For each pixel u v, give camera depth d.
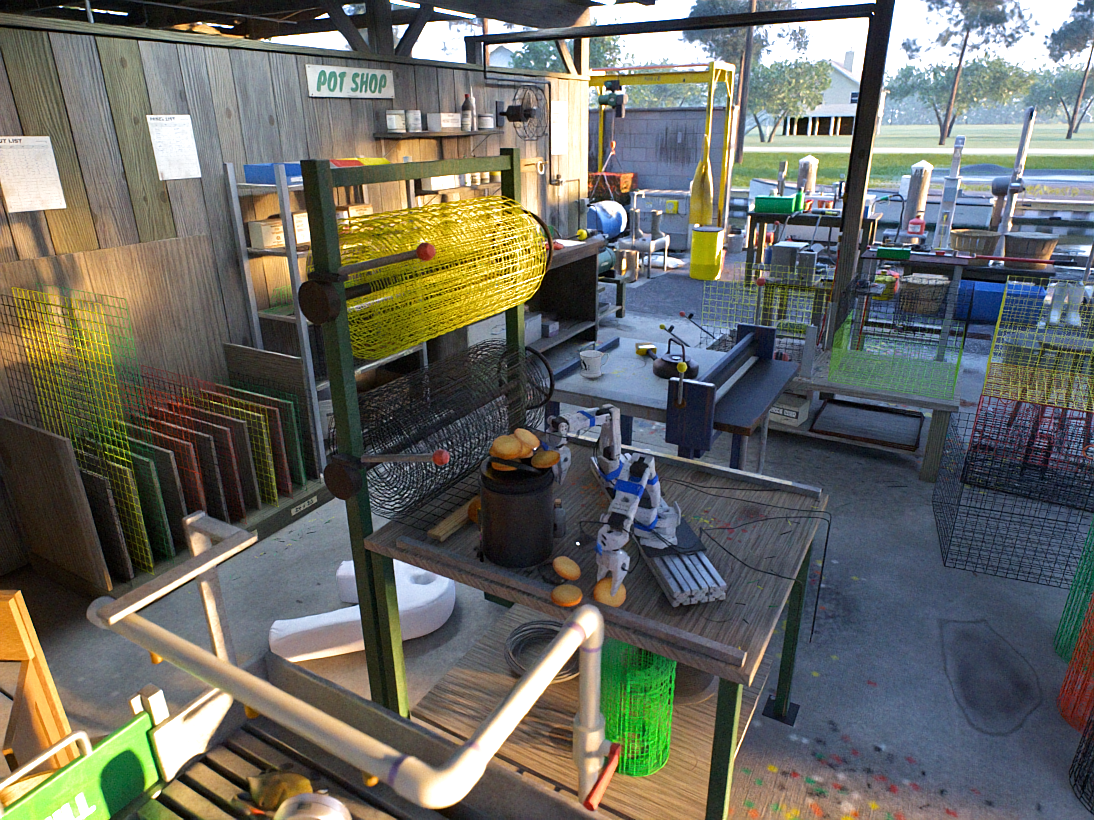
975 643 2.612
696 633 1.478
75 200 3.000
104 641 2.667
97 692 2.426
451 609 2.756
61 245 2.984
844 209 4.260
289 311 3.833
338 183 1.567
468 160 1.949
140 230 3.257
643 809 1.748
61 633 2.712
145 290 3.276
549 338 5.712
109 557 2.895
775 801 2.013
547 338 5.712
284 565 3.117
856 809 1.987
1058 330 6.456
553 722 2.004
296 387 3.495
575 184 6.705
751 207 10.376
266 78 3.678
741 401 2.537
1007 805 1.994
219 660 0.783
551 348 6.088
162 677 2.489
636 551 1.763
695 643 1.421
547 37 4.831
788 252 5.623
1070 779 2.069
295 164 3.597
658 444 4.252
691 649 1.431
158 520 2.959
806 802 2.009
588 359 2.750
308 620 2.549
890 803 2.003
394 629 1.917
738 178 21.598
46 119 2.854
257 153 3.711
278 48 3.689
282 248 3.679
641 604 1.569
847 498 3.623
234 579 3.022
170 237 3.386
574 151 6.577
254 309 3.786
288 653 2.513
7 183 2.776
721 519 1.901
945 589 2.913
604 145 11.430
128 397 3.297
